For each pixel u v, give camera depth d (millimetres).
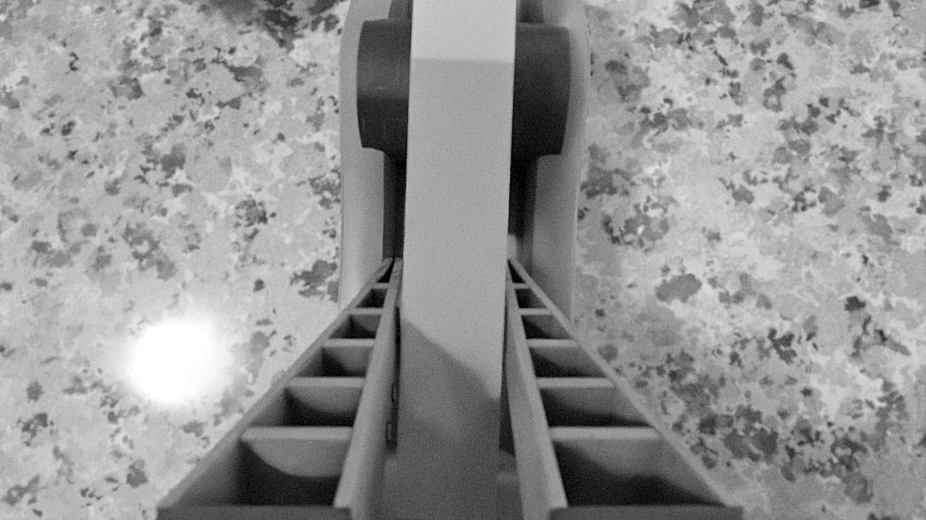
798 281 172
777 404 166
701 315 170
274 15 187
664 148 178
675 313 171
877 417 165
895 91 180
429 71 107
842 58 182
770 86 181
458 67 107
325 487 77
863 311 170
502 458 132
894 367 167
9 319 173
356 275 139
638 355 169
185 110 182
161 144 180
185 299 173
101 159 180
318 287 173
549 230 138
